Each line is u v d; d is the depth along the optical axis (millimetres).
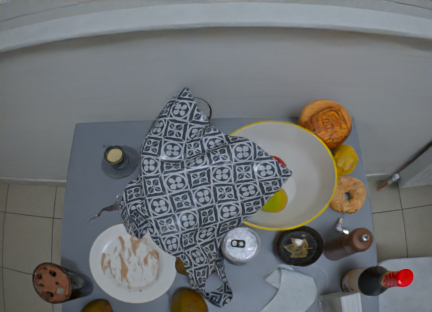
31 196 1436
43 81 705
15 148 1061
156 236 617
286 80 760
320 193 666
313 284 617
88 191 715
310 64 704
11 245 1298
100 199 707
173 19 534
